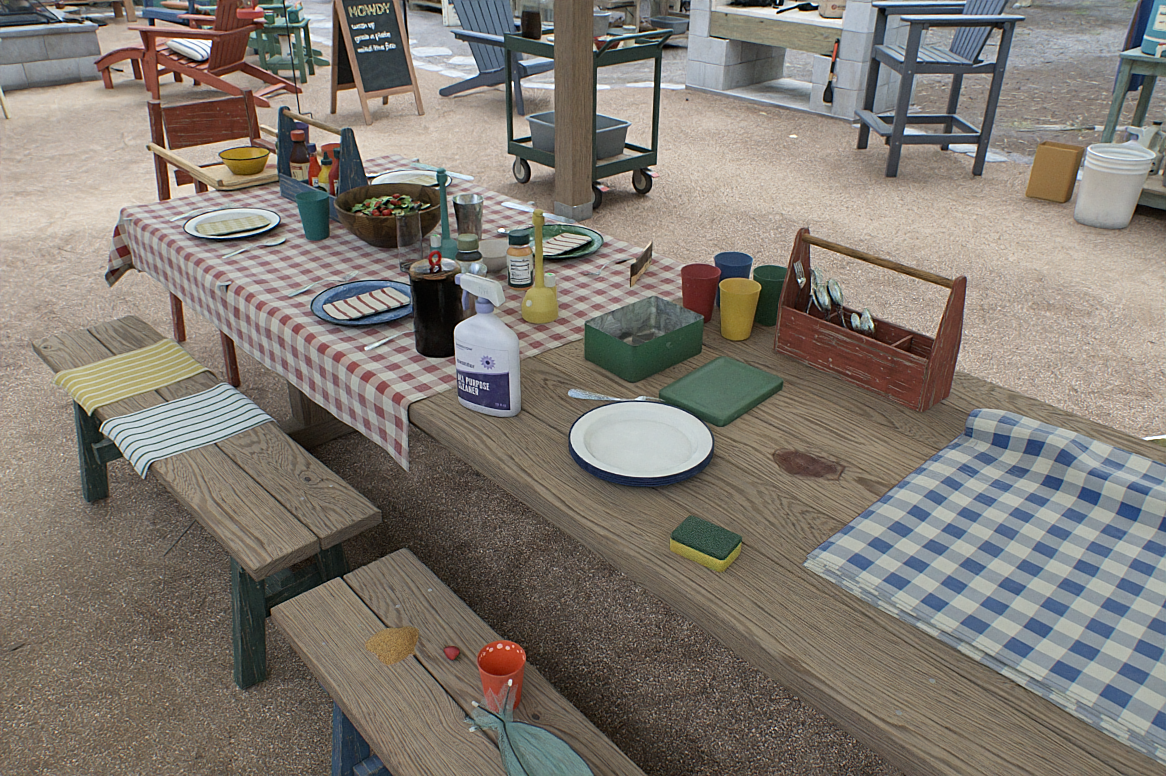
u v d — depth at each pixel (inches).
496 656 62.58
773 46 311.03
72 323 153.70
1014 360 144.55
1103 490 61.38
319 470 85.88
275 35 361.00
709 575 55.96
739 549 57.27
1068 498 62.39
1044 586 54.99
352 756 70.05
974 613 52.82
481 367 69.91
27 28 297.60
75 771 79.10
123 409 95.09
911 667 49.79
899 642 51.36
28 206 203.57
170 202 114.68
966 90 311.18
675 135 260.85
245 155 124.91
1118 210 193.33
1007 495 62.74
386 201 102.20
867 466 66.15
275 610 69.96
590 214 200.04
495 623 94.23
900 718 46.86
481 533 106.72
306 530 78.21
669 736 82.34
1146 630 52.00
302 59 311.88
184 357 104.75
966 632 51.42
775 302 84.56
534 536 106.30
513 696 58.92
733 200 211.57
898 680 49.00
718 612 53.23
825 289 77.49
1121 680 48.76
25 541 105.31
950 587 54.76
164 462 86.87
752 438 69.29
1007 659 49.73
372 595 71.41
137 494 112.98
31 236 187.92
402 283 91.78
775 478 64.83
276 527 78.55
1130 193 191.59
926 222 198.98
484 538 105.94
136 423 92.69
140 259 110.99
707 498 62.72
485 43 277.93
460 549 104.24
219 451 88.50
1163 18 187.07
